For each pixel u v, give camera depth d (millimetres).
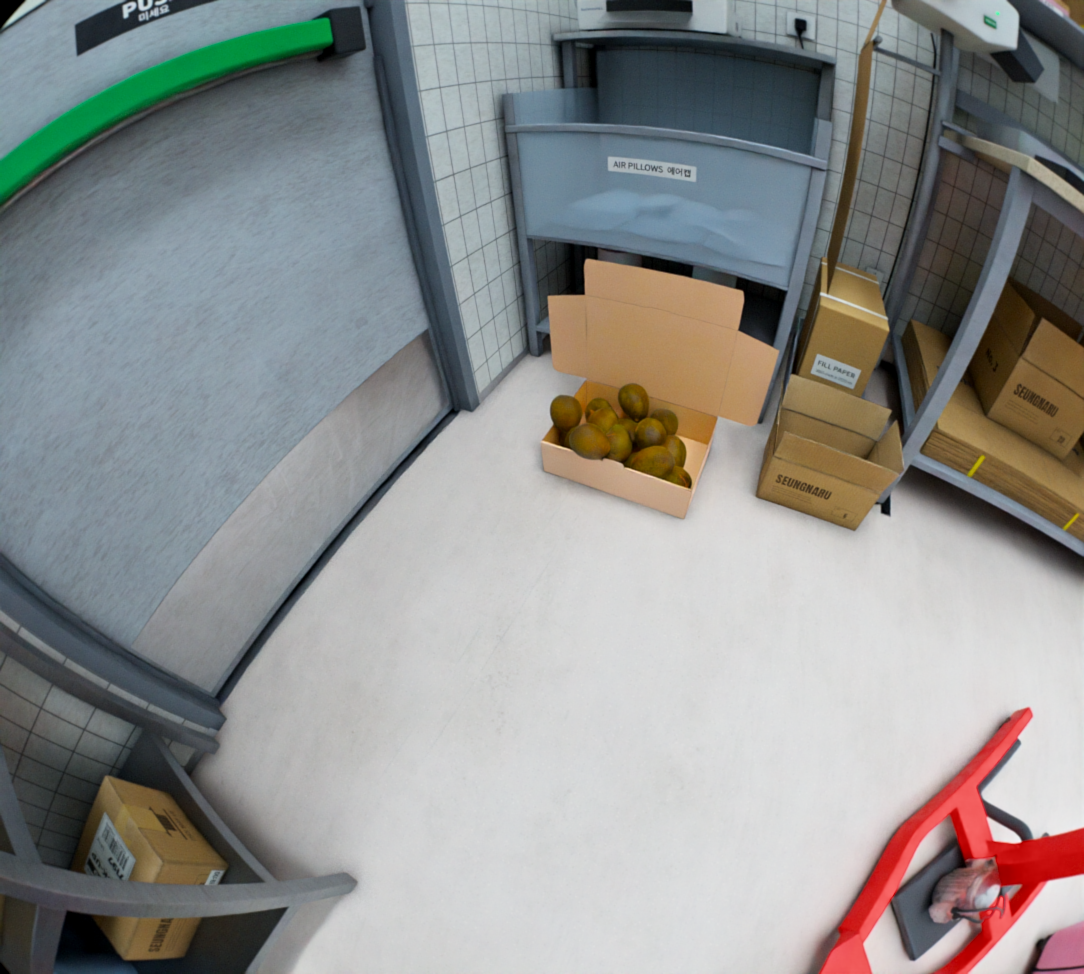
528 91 850
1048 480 646
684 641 807
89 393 385
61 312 298
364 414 949
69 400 355
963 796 446
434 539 986
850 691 699
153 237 387
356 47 439
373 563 954
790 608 824
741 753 663
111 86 161
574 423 1007
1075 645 595
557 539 968
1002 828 410
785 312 886
